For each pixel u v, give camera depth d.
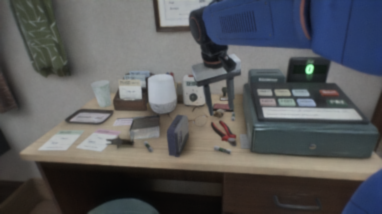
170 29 0.972
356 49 0.190
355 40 0.190
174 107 0.931
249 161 0.629
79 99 1.227
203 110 0.936
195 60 1.036
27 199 1.420
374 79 0.962
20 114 1.336
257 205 0.691
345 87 0.995
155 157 0.666
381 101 0.991
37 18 0.969
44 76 1.139
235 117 0.867
